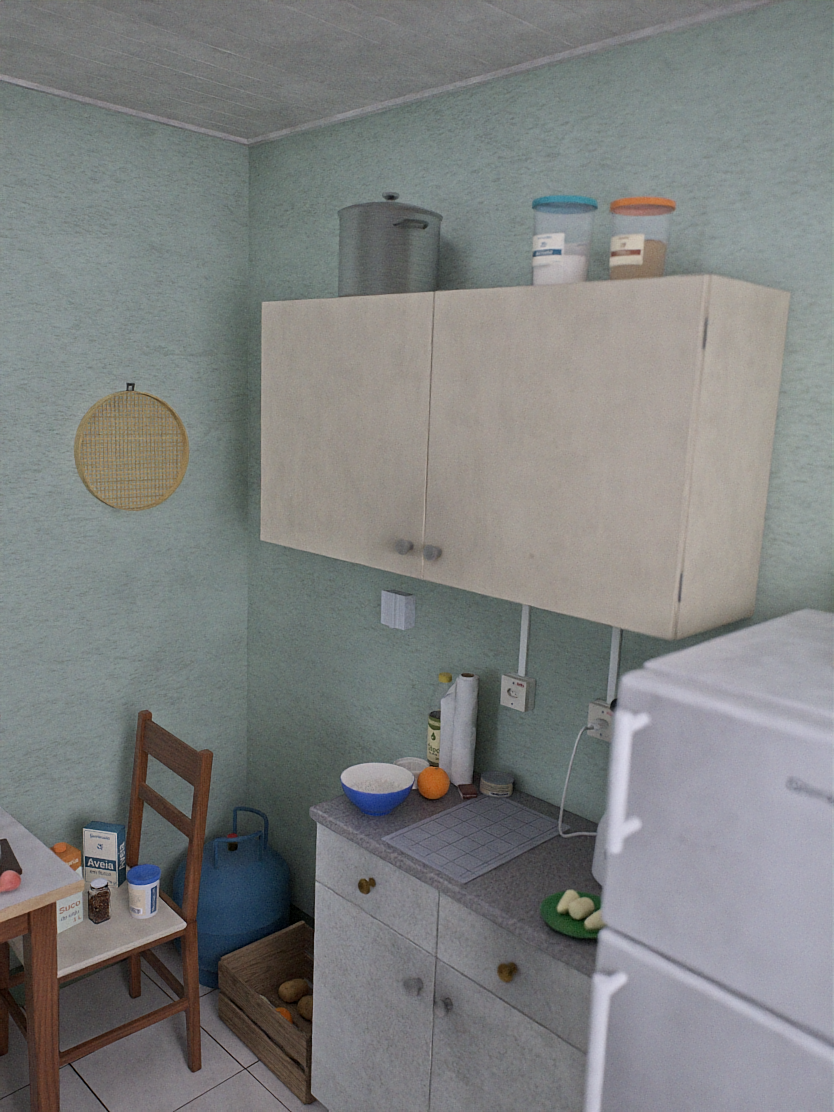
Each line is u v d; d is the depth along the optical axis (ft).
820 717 3.564
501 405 5.752
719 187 5.662
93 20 6.070
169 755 8.014
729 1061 3.774
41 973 6.395
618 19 5.702
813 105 5.230
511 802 7.073
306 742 9.335
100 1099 7.662
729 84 5.555
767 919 3.586
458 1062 6.106
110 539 8.593
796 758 3.432
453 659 7.720
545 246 5.647
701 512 5.083
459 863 6.137
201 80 7.171
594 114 6.224
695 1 5.401
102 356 8.255
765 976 3.619
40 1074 6.527
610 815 3.817
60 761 8.602
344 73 6.872
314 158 8.293
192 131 8.492
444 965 6.103
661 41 5.833
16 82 7.335
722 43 5.560
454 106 7.079
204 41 6.350
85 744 8.754
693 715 3.717
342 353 6.768
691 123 5.748
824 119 5.196
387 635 8.281
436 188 7.297
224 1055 8.195
